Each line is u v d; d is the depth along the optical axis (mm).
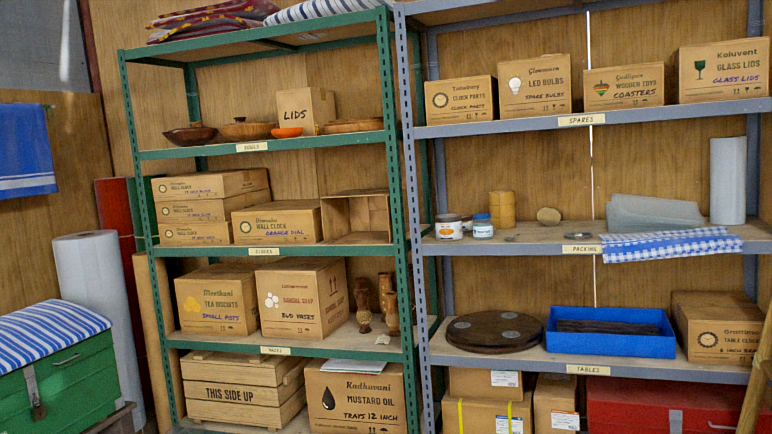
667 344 1893
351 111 2539
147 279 2579
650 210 2006
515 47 2259
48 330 2159
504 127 1880
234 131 2314
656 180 2169
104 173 3011
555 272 2358
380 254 2111
